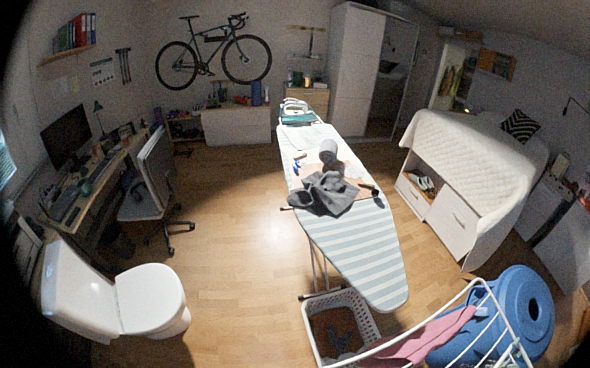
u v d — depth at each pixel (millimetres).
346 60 2153
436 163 1396
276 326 766
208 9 1724
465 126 1266
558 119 1010
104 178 626
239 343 613
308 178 702
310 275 1119
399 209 1754
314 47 2476
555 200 840
